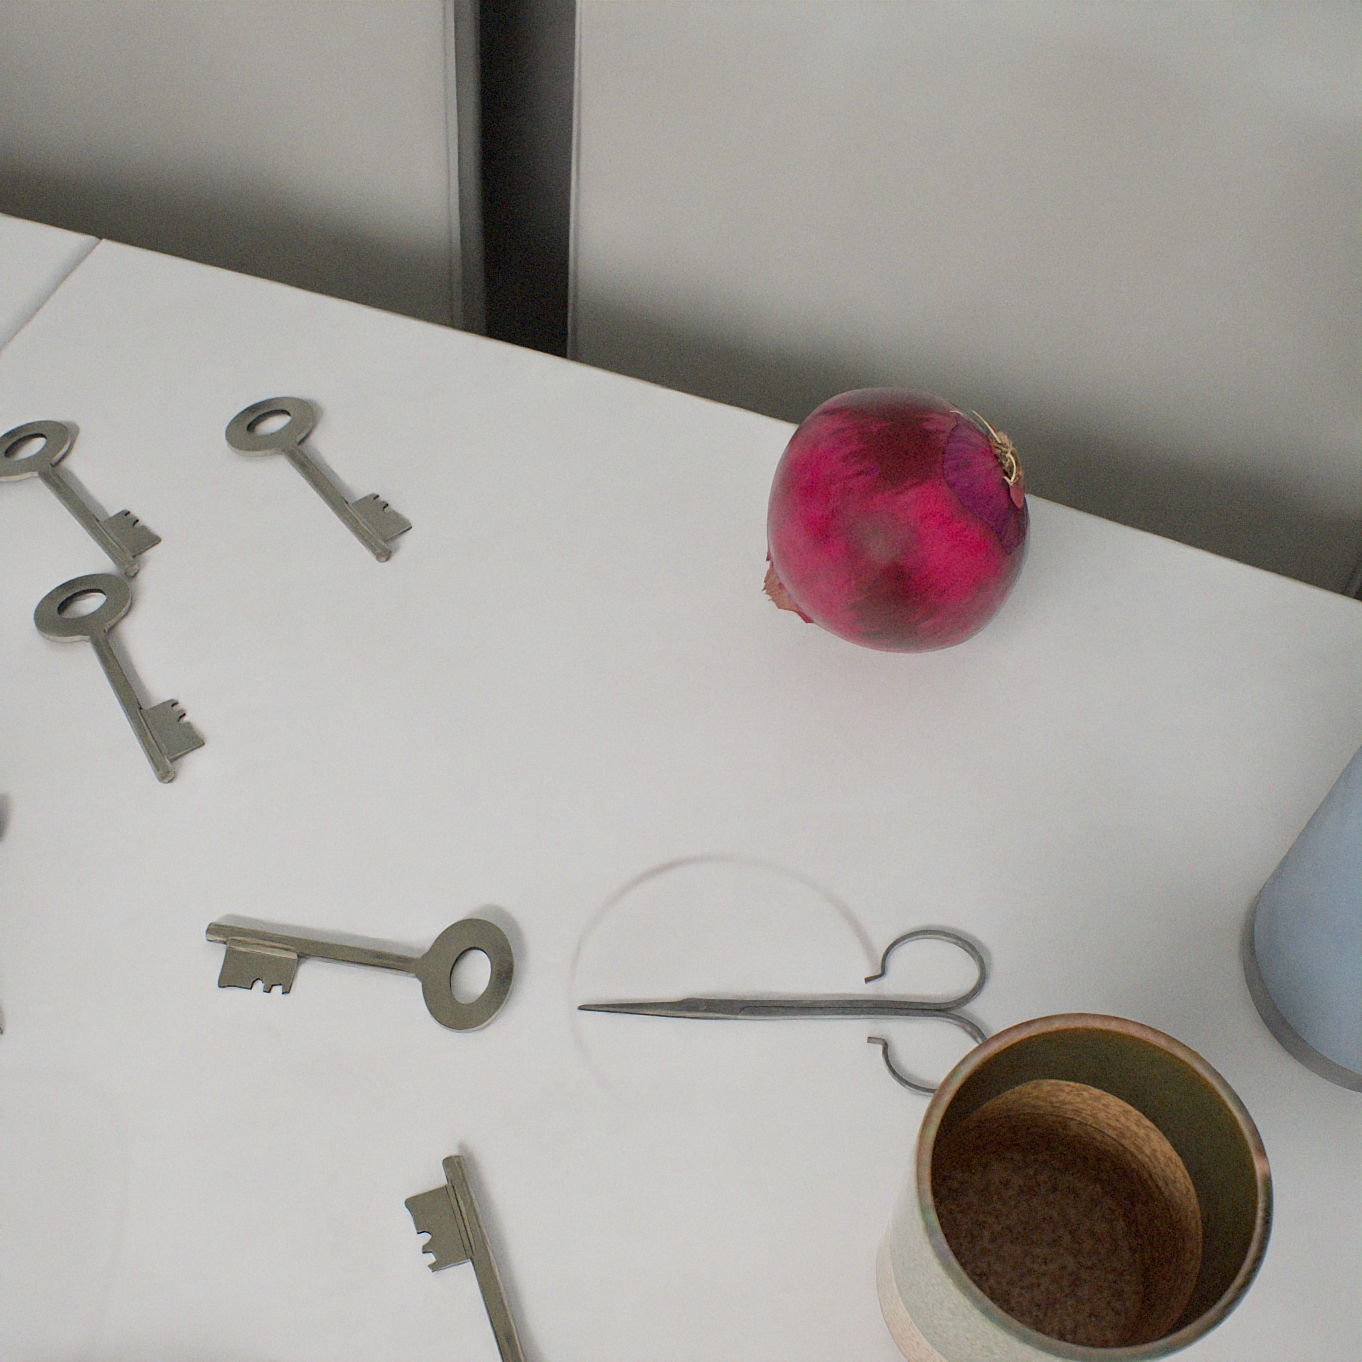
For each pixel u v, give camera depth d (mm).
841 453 459
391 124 869
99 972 445
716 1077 430
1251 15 642
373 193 910
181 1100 423
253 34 849
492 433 566
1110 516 869
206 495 549
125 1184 409
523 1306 393
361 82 854
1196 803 481
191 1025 436
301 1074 429
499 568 531
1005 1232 399
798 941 454
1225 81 668
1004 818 478
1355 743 494
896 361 851
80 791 480
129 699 493
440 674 506
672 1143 419
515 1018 440
